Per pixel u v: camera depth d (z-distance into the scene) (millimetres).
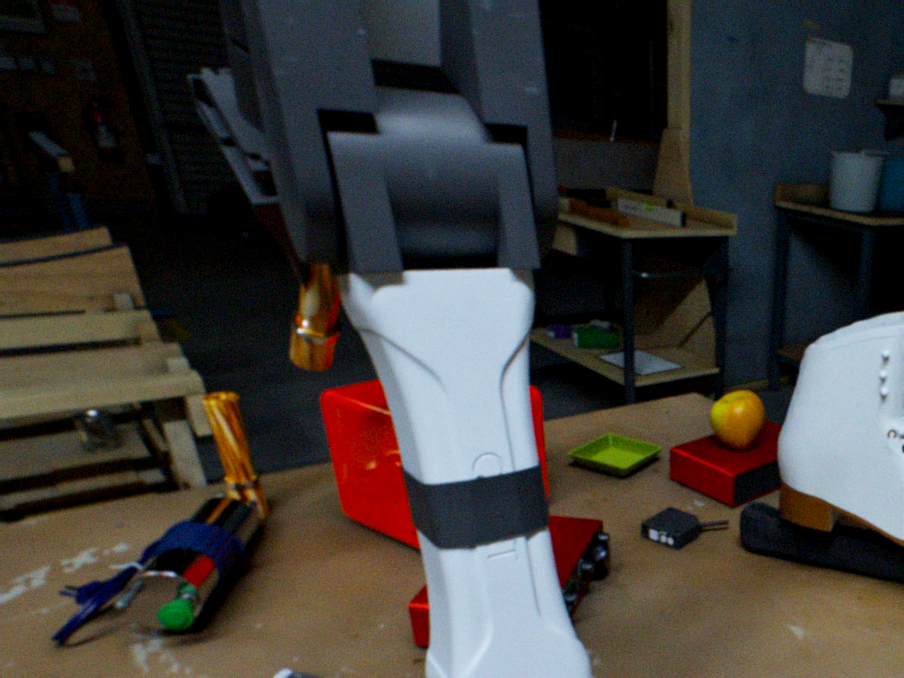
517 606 343
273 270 5222
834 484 746
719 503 937
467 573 328
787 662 673
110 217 6323
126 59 6080
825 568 823
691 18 2930
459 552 324
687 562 807
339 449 766
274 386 3325
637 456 1023
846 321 4203
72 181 6123
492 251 318
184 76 6326
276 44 245
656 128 9482
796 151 3521
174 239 5801
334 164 264
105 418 2225
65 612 640
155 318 4019
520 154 301
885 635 724
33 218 5802
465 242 306
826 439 729
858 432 717
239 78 460
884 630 731
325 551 759
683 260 3143
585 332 3226
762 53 3203
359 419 732
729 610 736
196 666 598
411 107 282
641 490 948
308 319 588
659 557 810
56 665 584
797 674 660
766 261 3642
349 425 743
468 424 313
